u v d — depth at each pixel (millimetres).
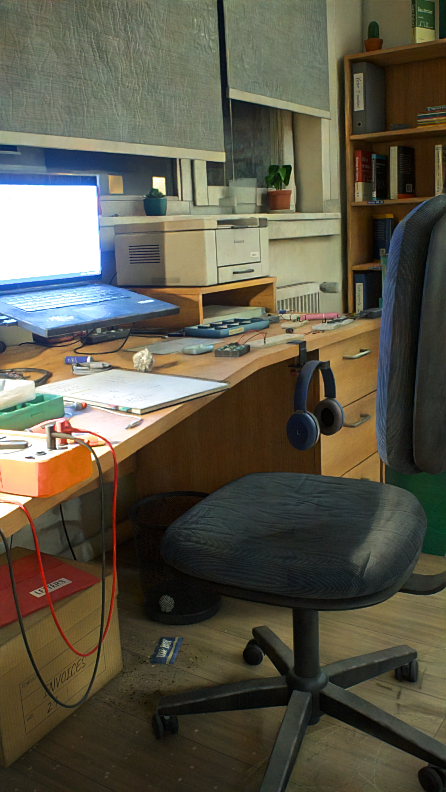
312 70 3230
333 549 1192
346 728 1494
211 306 2368
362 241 3773
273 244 3149
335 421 1763
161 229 2067
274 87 2978
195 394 1200
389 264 1013
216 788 1347
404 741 1309
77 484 865
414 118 3635
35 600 1541
